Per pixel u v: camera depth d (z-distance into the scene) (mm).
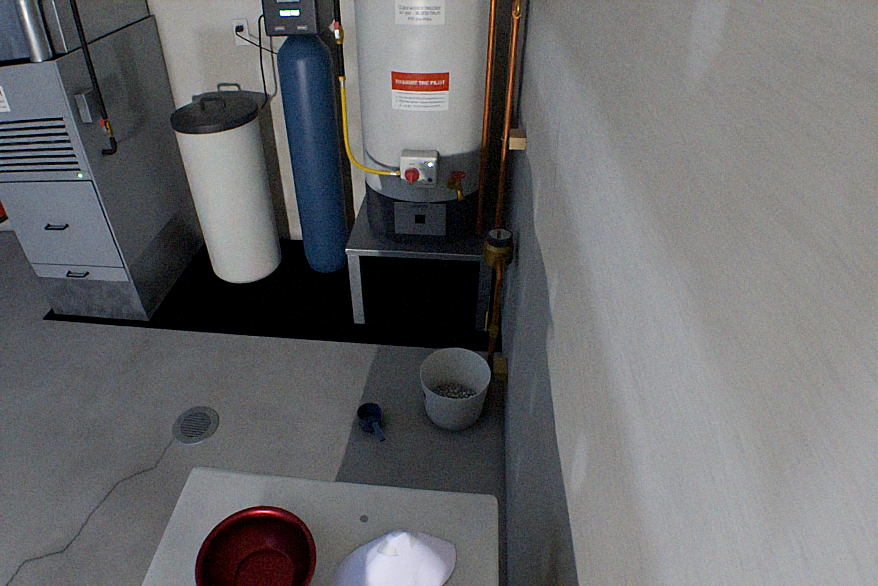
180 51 2337
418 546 652
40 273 2294
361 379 2135
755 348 316
